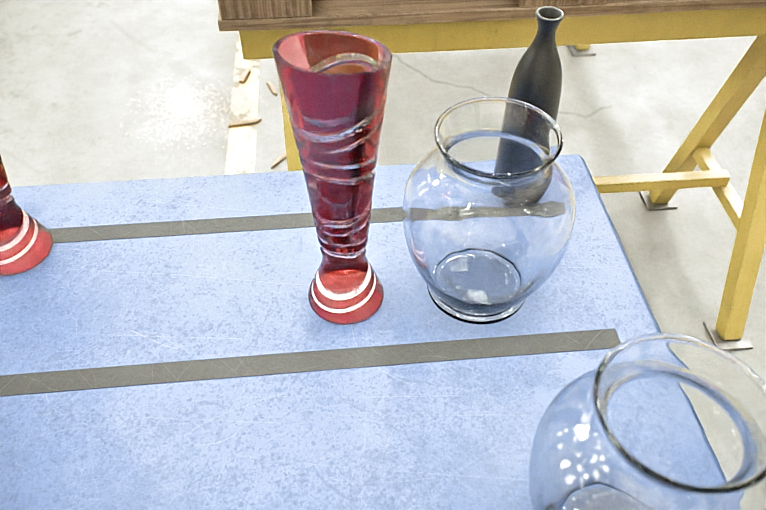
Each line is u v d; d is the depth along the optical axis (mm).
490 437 669
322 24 1073
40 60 2144
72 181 1781
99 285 792
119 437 668
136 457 654
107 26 2278
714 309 1518
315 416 683
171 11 2345
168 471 645
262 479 640
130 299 779
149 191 896
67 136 1902
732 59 2166
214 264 814
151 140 1893
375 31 1111
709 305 1525
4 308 770
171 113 1973
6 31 2252
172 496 630
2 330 750
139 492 632
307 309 771
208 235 845
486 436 670
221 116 1965
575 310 772
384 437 669
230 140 1894
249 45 1109
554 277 803
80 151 1860
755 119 1965
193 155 1852
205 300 778
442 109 1993
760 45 1271
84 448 660
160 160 1838
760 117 1971
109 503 625
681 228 1681
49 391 700
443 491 633
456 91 2051
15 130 1917
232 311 768
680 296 1541
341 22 1074
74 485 636
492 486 637
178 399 695
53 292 785
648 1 1098
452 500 628
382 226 857
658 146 1886
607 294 787
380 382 709
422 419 681
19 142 1883
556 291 789
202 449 660
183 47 2199
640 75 2108
